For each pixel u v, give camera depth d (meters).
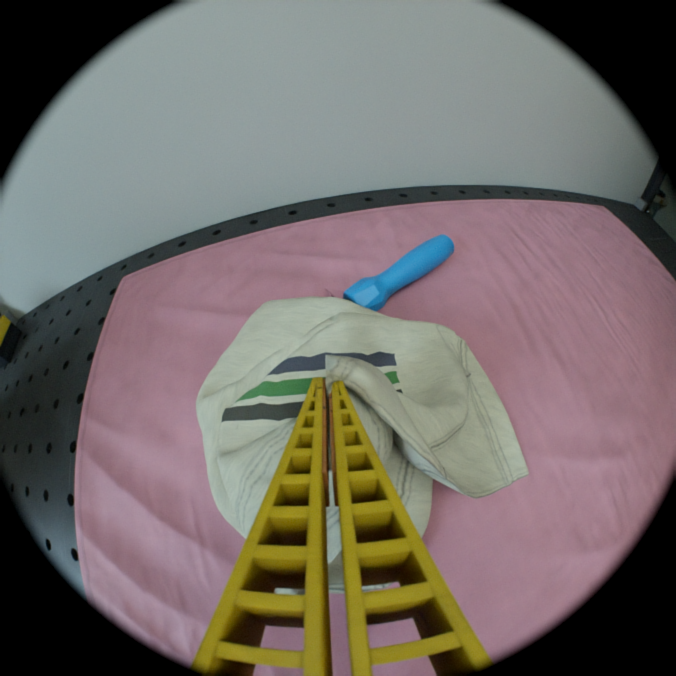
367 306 0.180
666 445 0.094
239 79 0.172
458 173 0.324
